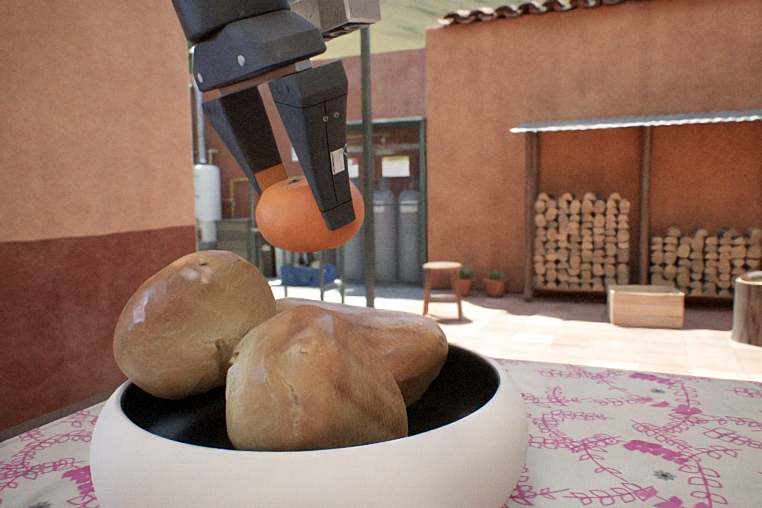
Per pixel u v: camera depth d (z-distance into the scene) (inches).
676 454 17.15
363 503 10.71
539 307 209.43
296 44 12.13
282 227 14.04
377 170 280.91
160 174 103.41
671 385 23.17
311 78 11.82
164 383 13.52
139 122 98.85
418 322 17.11
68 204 87.00
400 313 17.89
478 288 243.03
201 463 10.98
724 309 200.84
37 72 82.10
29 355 81.96
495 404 13.40
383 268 264.63
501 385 14.62
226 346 13.35
